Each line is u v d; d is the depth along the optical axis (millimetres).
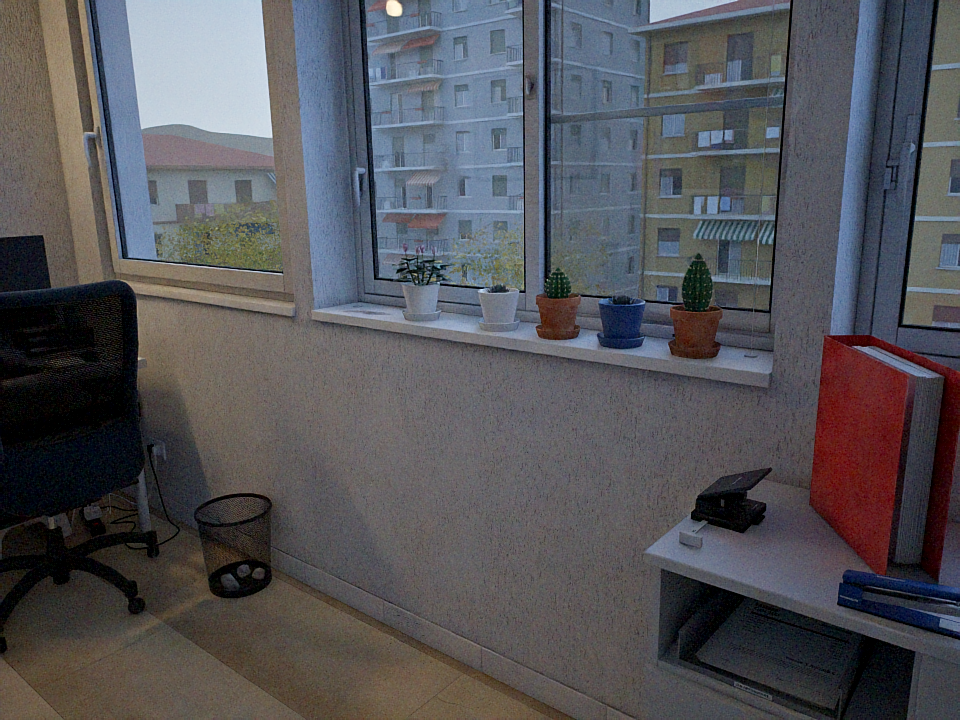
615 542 1773
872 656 1276
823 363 1305
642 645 1781
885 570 1098
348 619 2422
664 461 1647
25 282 2945
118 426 2450
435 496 2142
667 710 1262
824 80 1302
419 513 2200
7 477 2185
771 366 1502
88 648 2296
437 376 2043
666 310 1802
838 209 1327
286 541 2690
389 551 2324
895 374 1062
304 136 2215
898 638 988
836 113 1300
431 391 2069
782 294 1417
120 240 3167
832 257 1349
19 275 2925
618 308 1666
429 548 2202
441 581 2196
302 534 2615
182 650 2276
